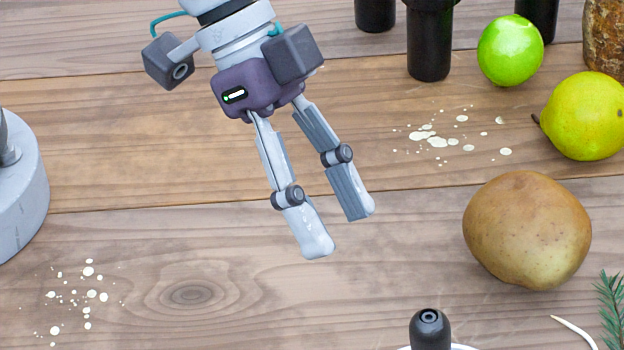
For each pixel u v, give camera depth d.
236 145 0.956
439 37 0.970
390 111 0.979
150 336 0.809
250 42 0.635
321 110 0.985
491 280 0.833
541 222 0.778
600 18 0.965
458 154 0.935
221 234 0.880
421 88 1.001
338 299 0.826
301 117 0.678
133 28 1.087
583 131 0.876
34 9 1.118
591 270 0.835
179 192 0.917
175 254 0.867
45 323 0.823
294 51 0.625
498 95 0.989
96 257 0.868
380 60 1.033
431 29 0.963
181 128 0.976
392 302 0.822
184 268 0.856
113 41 1.073
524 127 0.956
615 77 0.991
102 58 1.054
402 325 0.806
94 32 1.085
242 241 0.874
